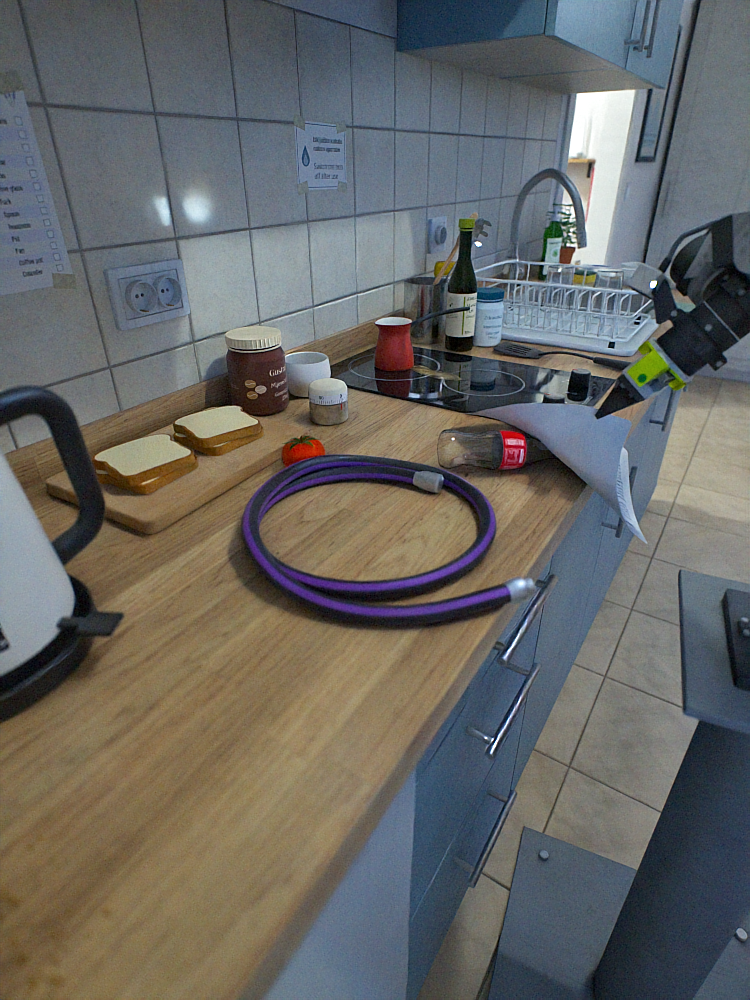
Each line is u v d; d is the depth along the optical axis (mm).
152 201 794
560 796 1314
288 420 928
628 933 851
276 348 915
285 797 375
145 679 462
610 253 2970
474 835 961
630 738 1444
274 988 352
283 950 318
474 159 1524
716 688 544
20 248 671
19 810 369
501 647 615
